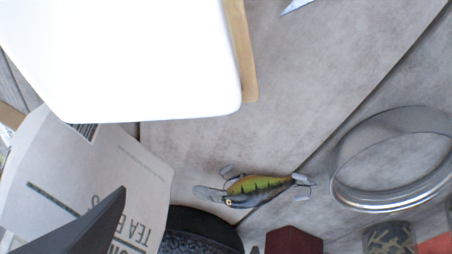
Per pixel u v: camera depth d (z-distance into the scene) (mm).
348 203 202
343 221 272
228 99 91
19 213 124
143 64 110
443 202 207
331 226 288
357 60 120
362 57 118
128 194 197
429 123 120
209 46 80
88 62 123
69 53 116
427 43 102
